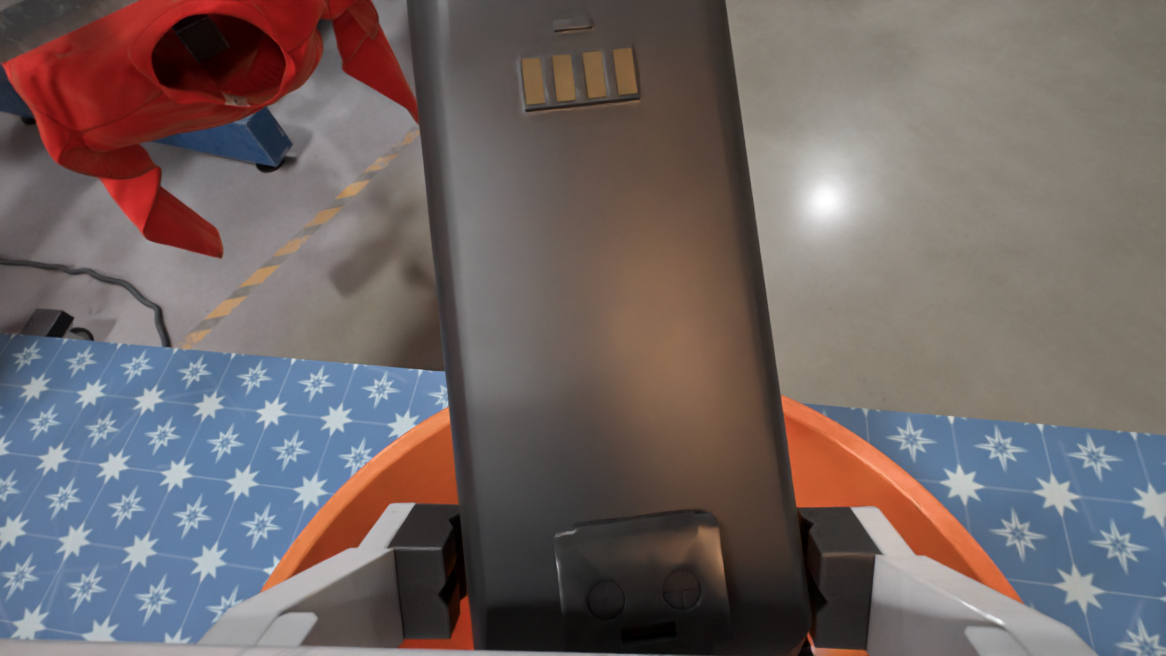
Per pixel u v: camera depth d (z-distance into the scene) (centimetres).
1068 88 173.0
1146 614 40.3
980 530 44.0
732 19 204.8
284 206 182.8
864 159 167.9
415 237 171.1
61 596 48.7
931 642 8.7
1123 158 158.7
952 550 18.9
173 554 49.5
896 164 165.8
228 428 54.8
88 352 60.8
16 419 57.7
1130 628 40.1
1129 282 140.8
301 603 8.6
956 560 18.9
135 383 58.3
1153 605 40.6
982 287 144.2
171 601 47.6
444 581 10.1
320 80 212.1
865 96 180.0
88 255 181.3
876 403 132.8
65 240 185.5
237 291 168.1
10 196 198.6
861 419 49.0
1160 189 152.7
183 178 194.0
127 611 47.6
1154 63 174.3
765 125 178.4
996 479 45.6
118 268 177.3
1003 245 149.4
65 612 48.0
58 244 185.0
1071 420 126.5
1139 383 128.8
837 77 185.3
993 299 142.3
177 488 52.4
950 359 136.0
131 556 49.8
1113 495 44.2
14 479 54.5
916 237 153.2
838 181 165.0
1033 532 43.5
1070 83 173.9
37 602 48.7
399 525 10.6
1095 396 128.5
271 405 55.5
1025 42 184.2
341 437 53.1
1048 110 169.7
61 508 52.6
